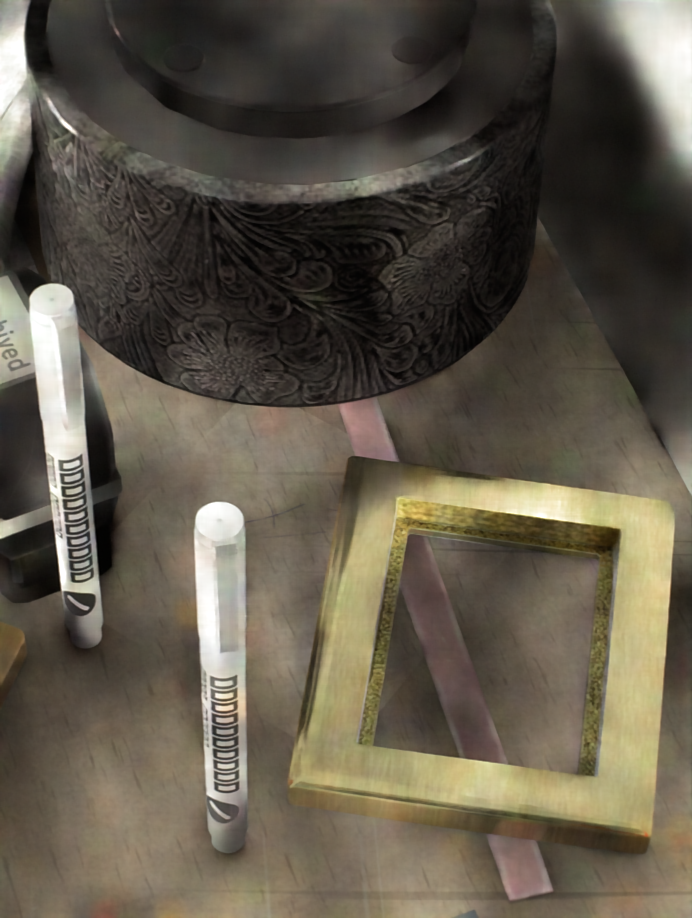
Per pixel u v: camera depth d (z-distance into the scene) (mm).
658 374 723
